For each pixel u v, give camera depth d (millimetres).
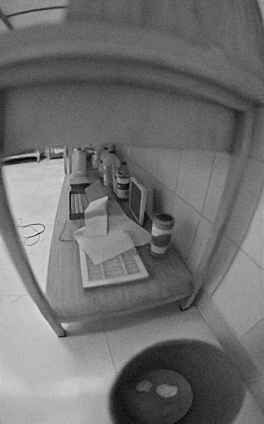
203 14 141
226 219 399
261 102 244
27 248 881
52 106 211
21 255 279
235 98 251
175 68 200
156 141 285
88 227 821
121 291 514
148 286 537
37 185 1824
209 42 174
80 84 207
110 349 453
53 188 1751
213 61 173
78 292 495
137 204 894
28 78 159
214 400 187
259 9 118
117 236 755
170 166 768
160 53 157
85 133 246
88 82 209
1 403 152
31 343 415
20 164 2873
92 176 1613
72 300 464
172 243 810
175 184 743
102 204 904
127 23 141
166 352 317
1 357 320
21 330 451
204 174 548
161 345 288
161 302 501
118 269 591
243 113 282
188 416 194
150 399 283
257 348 284
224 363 234
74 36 122
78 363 389
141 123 263
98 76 192
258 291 334
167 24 150
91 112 233
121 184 1060
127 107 244
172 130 283
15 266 284
